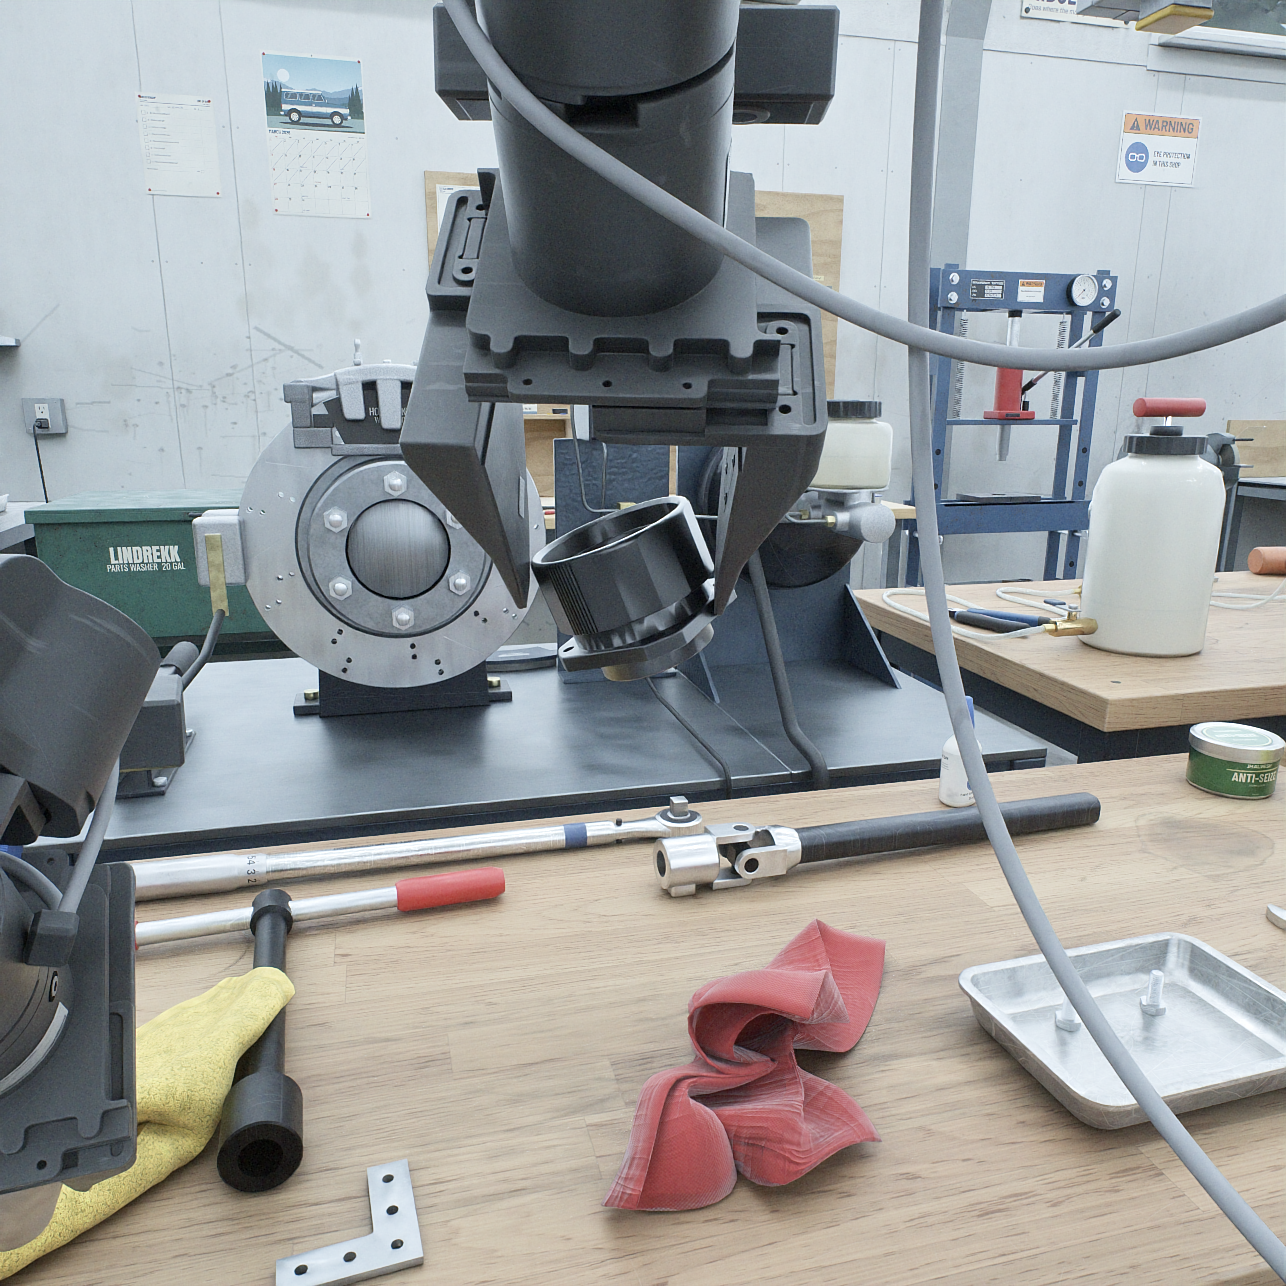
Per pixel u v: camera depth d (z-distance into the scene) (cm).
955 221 365.1
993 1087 54.1
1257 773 92.5
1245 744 93.2
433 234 320.3
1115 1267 42.9
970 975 59.7
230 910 68.4
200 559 101.1
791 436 25.3
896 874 78.5
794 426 25.4
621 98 21.5
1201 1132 50.9
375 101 308.6
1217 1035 58.0
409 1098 53.1
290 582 106.8
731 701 123.3
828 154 348.2
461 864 79.9
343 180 311.4
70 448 310.2
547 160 22.0
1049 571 384.1
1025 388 354.1
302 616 107.9
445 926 70.5
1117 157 376.1
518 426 31.1
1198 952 63.1
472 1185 47.3
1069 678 115.7
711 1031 52.3
